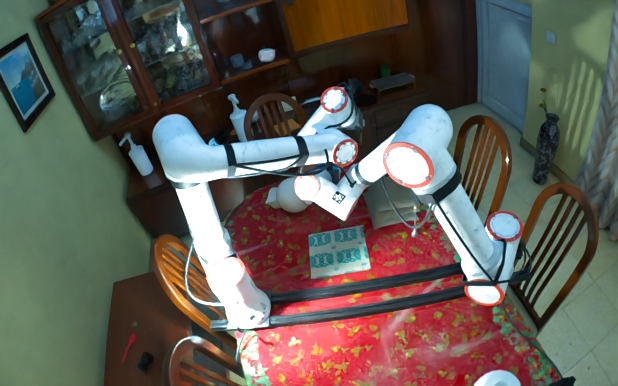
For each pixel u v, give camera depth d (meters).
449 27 2.580
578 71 1.611
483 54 2.735
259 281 1.274
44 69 1.590
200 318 1.138
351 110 0.985
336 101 0.979
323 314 1.091
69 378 1.127
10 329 0.912
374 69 2.682
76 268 1.518
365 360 0.965
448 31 2.602
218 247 1.067
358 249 1.275
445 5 2.443
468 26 2.593
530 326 1.116
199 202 0.964
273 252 1.361
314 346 1.040
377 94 2.485
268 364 1.025
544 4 1.627
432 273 1.090
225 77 2.151
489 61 2.711
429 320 1.004
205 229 1.022
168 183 2.302
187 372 0.843
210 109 2.540
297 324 1.104
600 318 1.356
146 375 1.302
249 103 2.597
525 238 1.145
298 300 1.167
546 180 2.163
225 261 1.047
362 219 1.378
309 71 2.563
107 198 2.102
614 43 1.150
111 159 2.318
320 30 2.056
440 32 2.594
